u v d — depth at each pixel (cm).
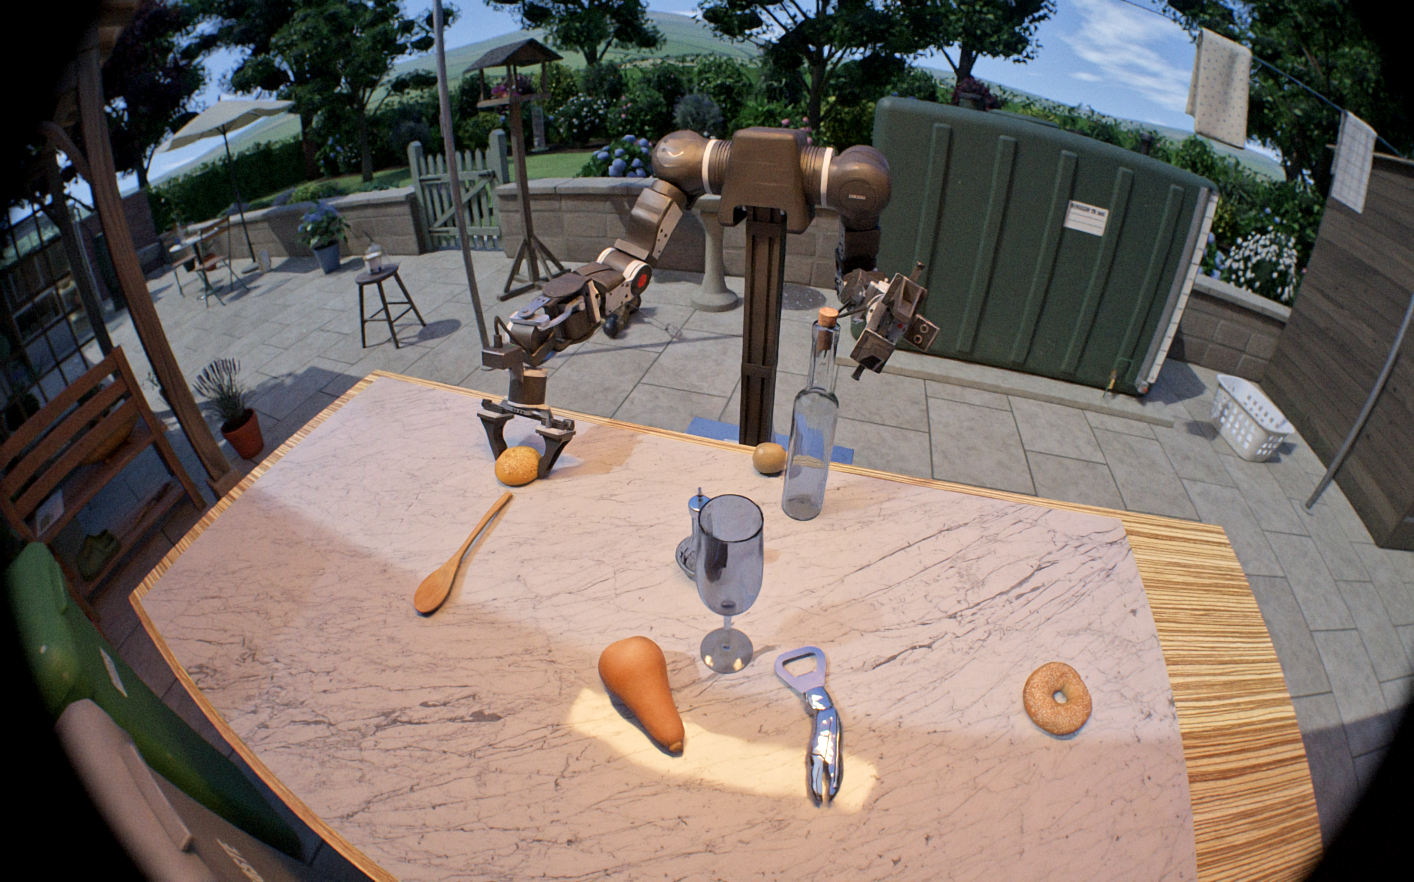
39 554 32.9
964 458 200.7
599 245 376.2
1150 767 34.3
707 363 259.6
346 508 65.1
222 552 53.8
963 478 190.6
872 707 45.8
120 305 417.0
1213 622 47.5
